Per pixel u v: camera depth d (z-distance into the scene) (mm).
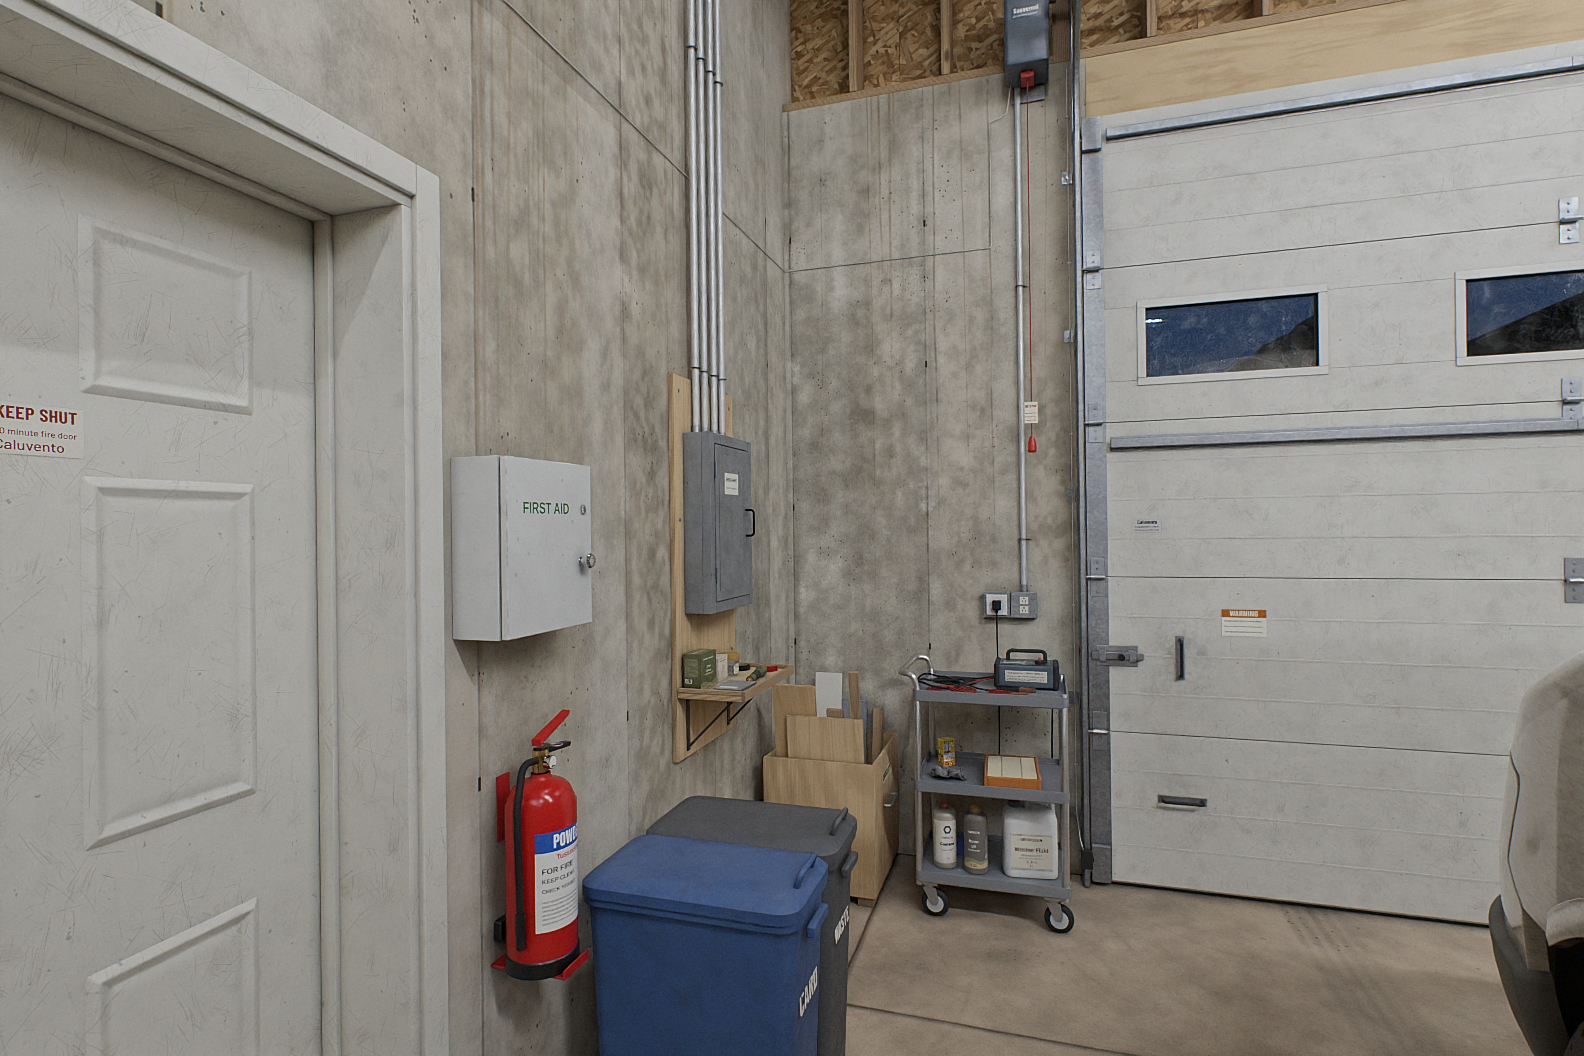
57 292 1113
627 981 1763
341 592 1497
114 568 1174
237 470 1358
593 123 2085
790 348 3612
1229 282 2999
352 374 1489
